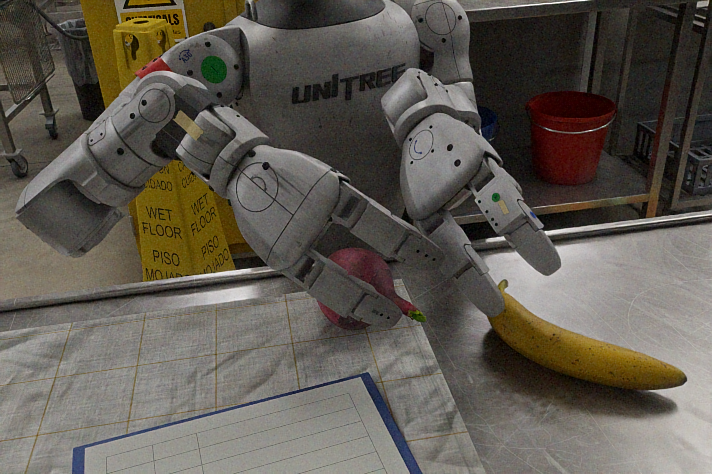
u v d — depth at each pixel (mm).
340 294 516
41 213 580
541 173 2474
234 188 529
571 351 540
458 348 595
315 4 704
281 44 683
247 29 689
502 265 707
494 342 600
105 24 1918
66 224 587
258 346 607
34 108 4083
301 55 688
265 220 514
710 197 2494
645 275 680
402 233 504
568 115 2558
